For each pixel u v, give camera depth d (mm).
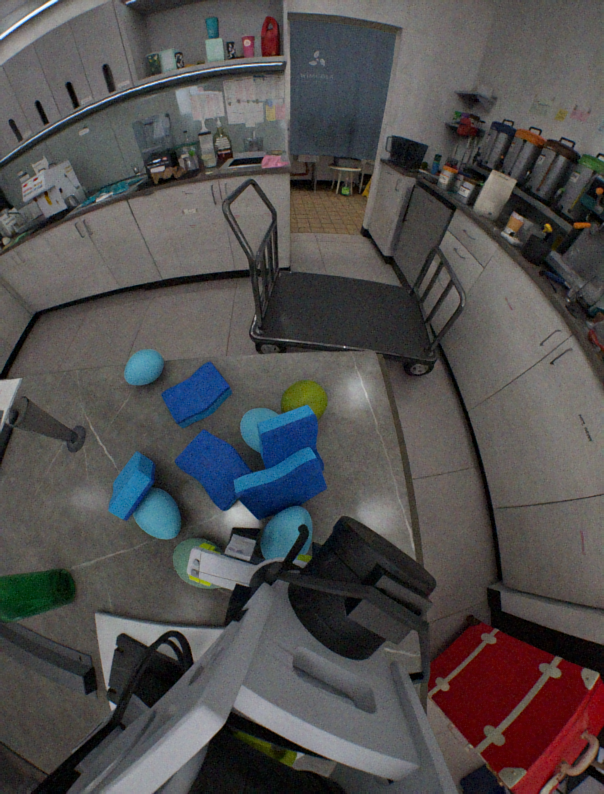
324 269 1982
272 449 251
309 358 402
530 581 576
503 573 744
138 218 1289
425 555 937
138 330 1674
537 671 247
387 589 58
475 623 650
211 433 340
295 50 763
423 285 1557
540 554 574
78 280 1623
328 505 291
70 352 1601
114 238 1374
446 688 423
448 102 941
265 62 703
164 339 1612
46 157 1024
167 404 334
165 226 1393
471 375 1158
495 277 874
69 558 235
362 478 307
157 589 231
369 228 2176
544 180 596
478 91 668
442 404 1339
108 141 1142
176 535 246
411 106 1056
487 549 904
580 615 287
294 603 78
